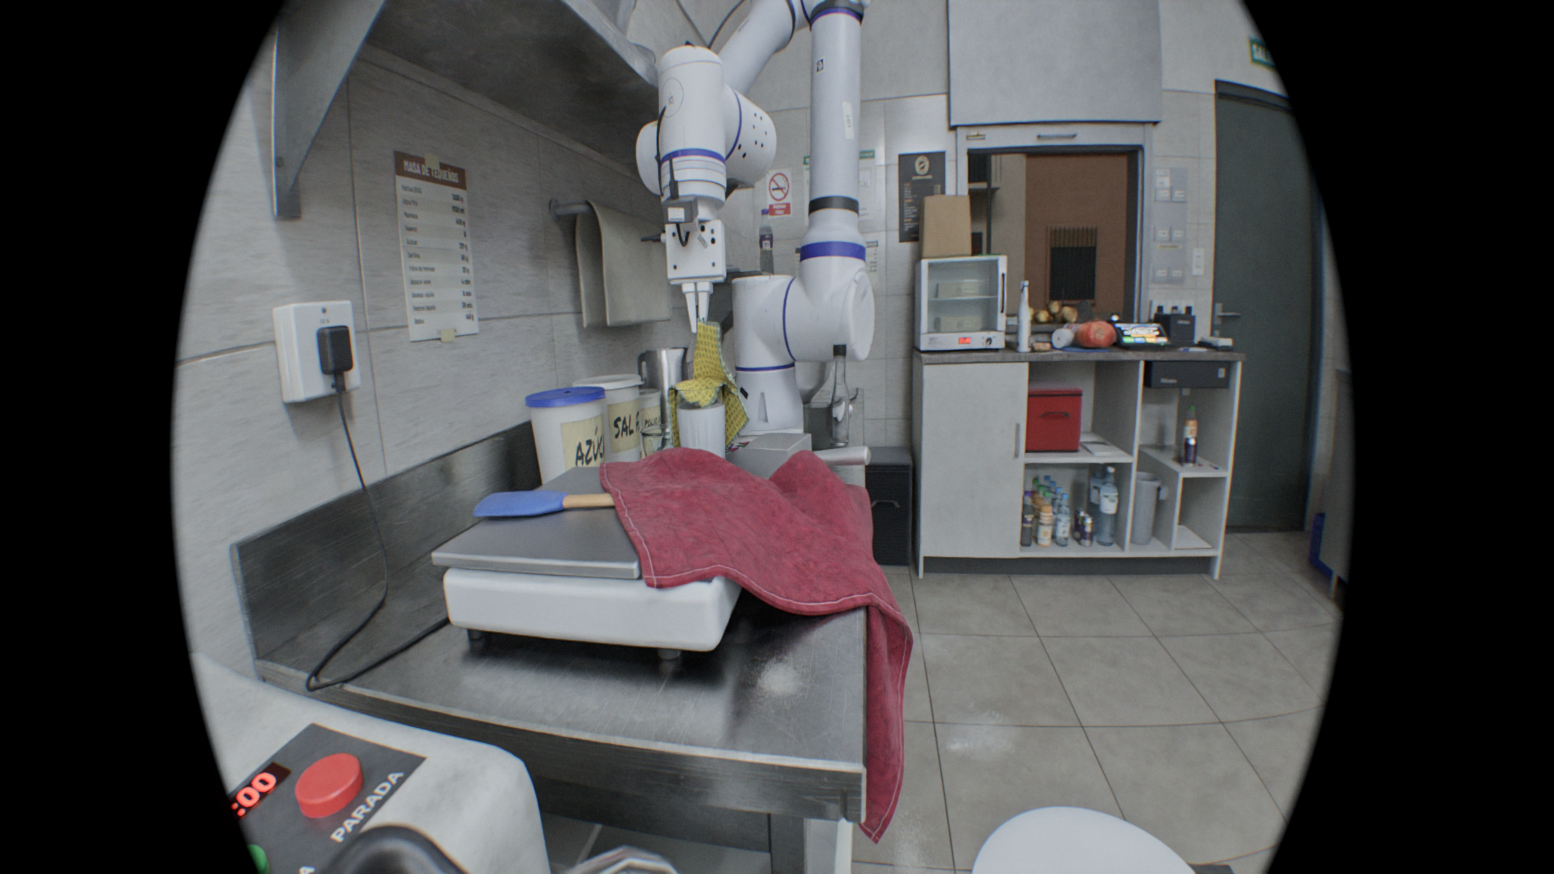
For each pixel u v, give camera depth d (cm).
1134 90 251.4
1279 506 284.8
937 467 259.7
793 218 306.2
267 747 25.7
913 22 273.7
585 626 47.1
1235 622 208.0
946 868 130.3
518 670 47.0
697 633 44.9
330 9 46.7
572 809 43.4
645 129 92.7
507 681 45.5
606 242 112.6
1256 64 236.0
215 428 44.6
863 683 43.2
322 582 56.1
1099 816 64.0
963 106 271.0
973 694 190.2
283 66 48.4
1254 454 283.6
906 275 299.7
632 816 42.2
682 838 41.6
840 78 112.5
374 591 62.1
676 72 72.2
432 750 26.6
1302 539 266.2
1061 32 254.0
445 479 76.6
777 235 309.7
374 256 65.1
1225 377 225.4
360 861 11.7
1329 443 260.4
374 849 12.1
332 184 58.1
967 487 258.6
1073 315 283.2
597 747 39.3
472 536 52.6
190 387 41.2
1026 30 257.4
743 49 103.7
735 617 53.5
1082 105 258.5
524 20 63.8
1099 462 266.4
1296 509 281.0
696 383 82.6
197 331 41.8
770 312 122.6
